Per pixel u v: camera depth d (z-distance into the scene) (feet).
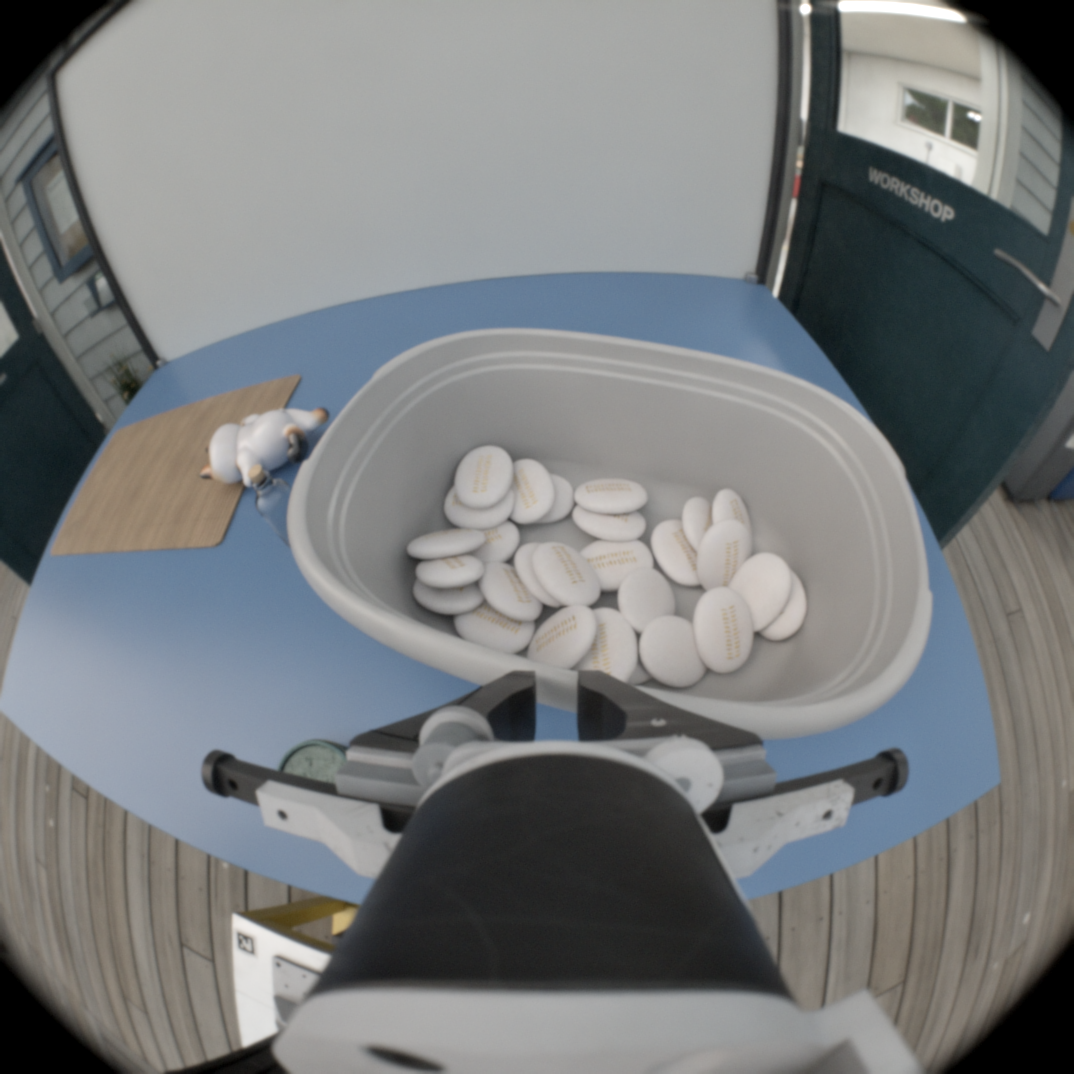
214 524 1.421
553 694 0.572
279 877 0.751
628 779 0.184
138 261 1.760
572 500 1.283
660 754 0.220
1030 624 2.740
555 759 0.197
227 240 1.877
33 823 1.951
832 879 2.076
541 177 1.830
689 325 1.914
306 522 0.754
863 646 0.620
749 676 0.975
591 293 2.152
